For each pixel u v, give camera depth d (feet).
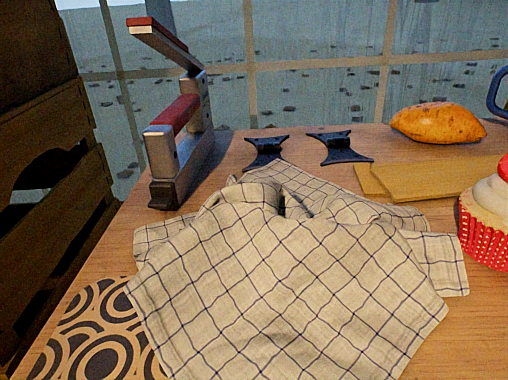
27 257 1.107
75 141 1.436
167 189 1.040
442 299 0.682
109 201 1.764
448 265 0.721
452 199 1.045
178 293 0.656
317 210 0.883
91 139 1.606
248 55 1.876
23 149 1.115
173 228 0.987
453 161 1.196
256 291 0.713
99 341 0.668
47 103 1.255
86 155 1.529
